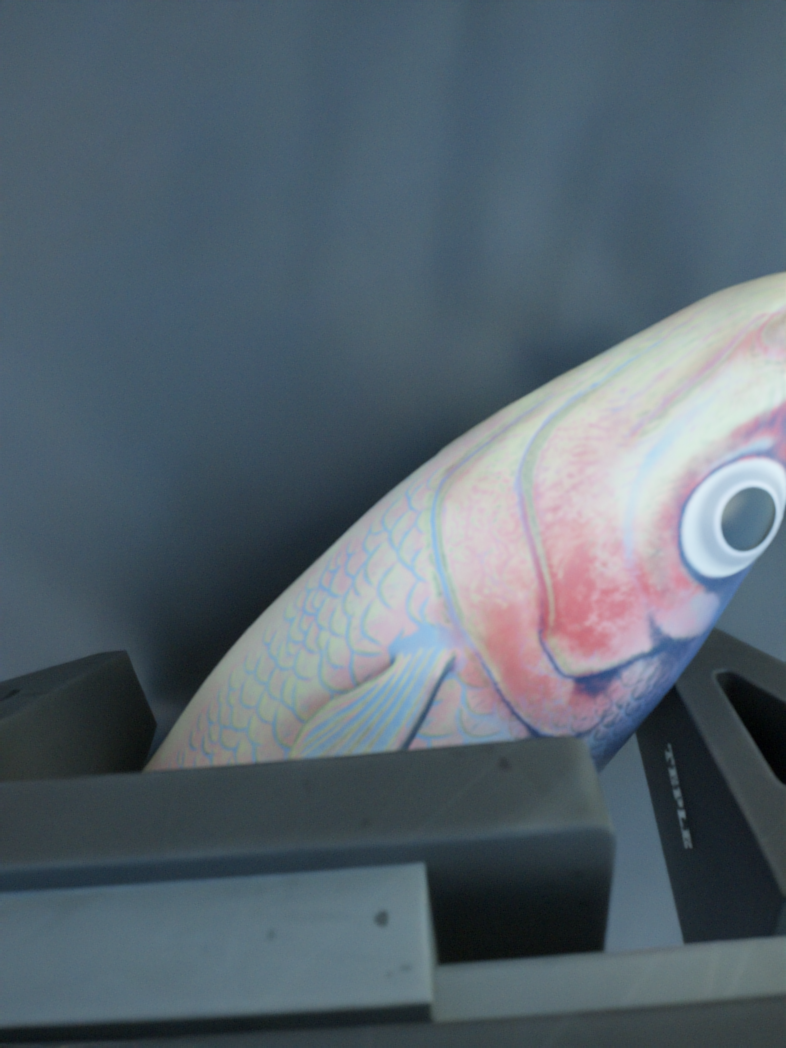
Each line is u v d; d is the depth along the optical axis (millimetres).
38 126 89
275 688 79
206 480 103
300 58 88
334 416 101
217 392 100
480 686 73
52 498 103
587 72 89
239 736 81
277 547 107
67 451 101
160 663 112
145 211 92
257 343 98
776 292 68
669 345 70
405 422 102
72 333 96
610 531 69
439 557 72
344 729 73
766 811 68
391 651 73
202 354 98
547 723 76
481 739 76
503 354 99
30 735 77
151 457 102
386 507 80
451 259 95
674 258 96
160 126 89
